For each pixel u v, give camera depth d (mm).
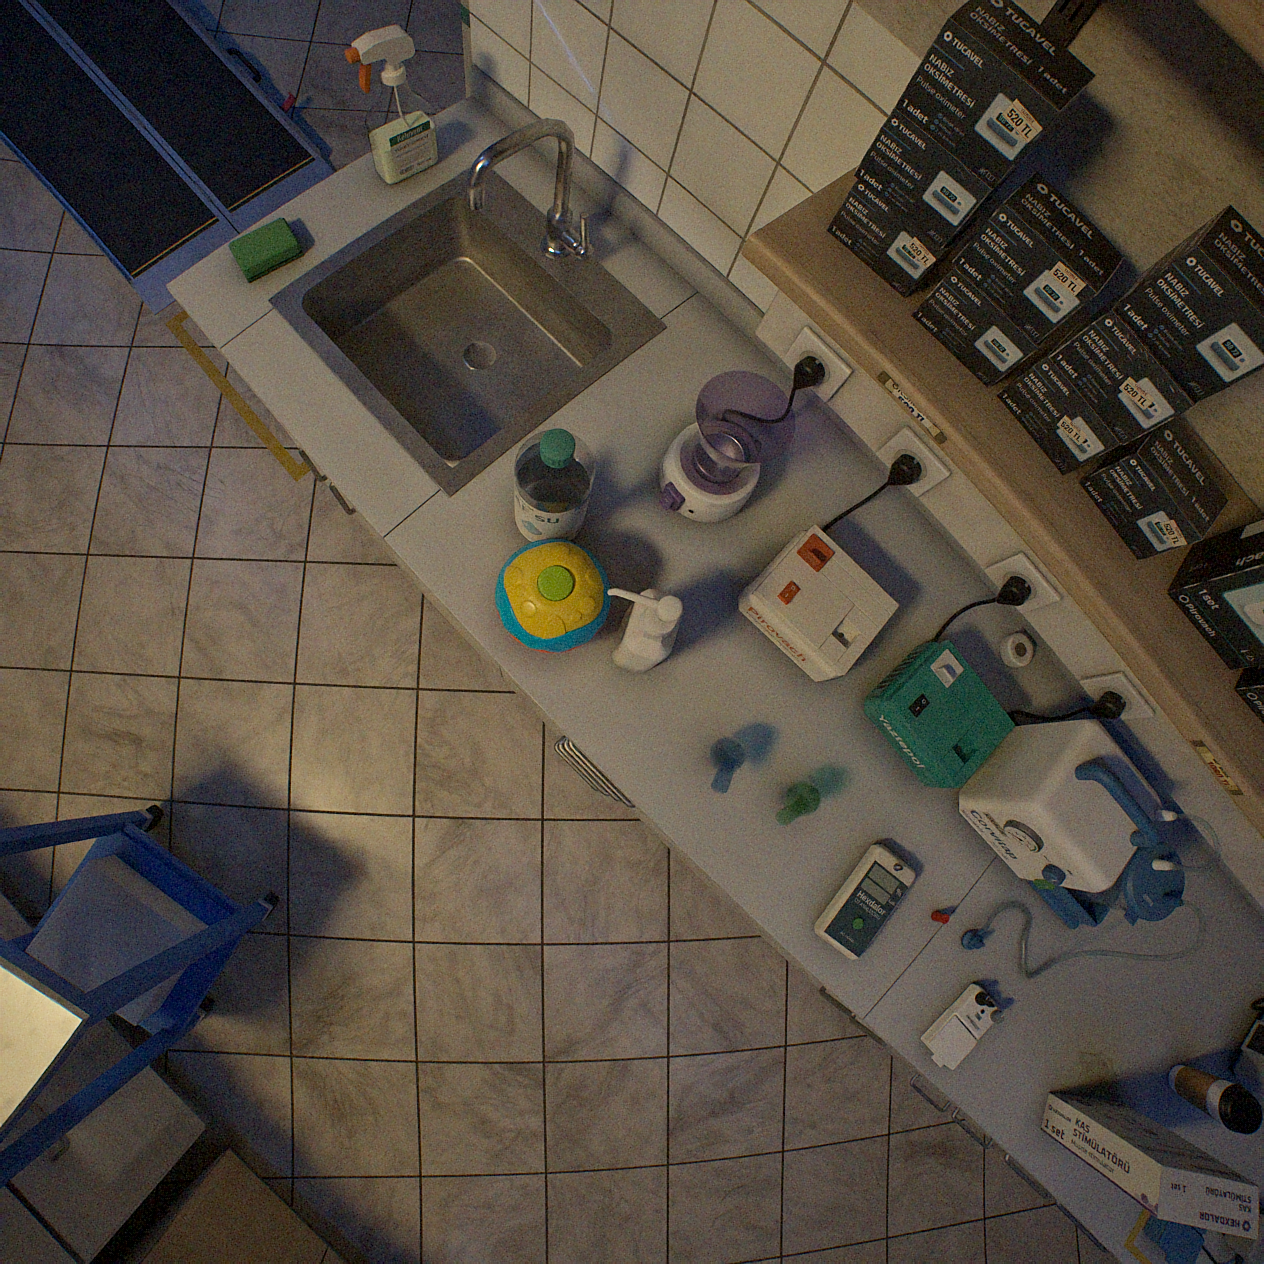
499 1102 1585
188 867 1408
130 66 1836
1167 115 469
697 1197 1613
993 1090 914
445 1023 1604
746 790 939
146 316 1794
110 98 1812
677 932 1748
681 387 1033
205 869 1569
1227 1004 1009
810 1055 1739
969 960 946
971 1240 1704
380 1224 1470
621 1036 1672
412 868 1668
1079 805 803
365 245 989
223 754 1631
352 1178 1482
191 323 1815
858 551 1033
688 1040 1697
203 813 1594
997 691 1033
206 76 1888
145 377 1763
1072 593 575
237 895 1572
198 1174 1421
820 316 573
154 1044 1233
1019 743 934
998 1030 933
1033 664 1053
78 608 1622
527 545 856
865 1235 1660
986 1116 905
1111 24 455
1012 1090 919
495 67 997
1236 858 922
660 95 824
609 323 1031
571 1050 1643
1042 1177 900
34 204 1793
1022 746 921
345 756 1689
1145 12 438
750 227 902
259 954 1554
